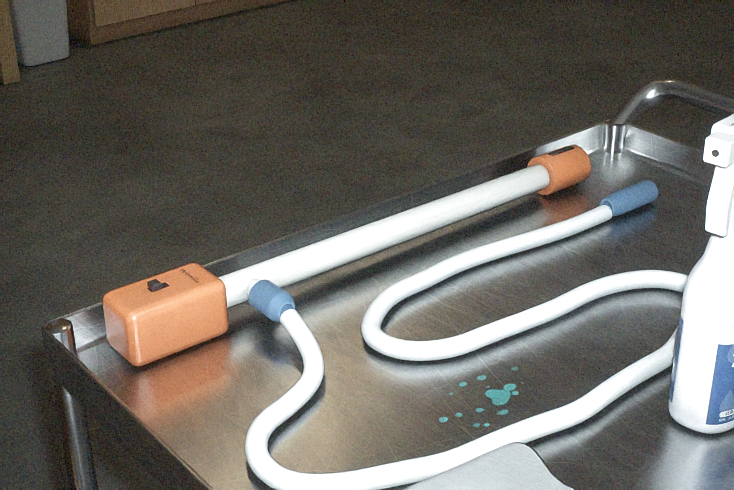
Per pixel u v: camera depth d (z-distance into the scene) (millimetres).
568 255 997
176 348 862
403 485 732
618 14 4233
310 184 2960
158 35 4083
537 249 1008
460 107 3424
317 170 3037
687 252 999
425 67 3741
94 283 2523
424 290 948
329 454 760
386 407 806
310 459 756
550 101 3458
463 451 738
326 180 2981
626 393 816
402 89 3564
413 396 817
